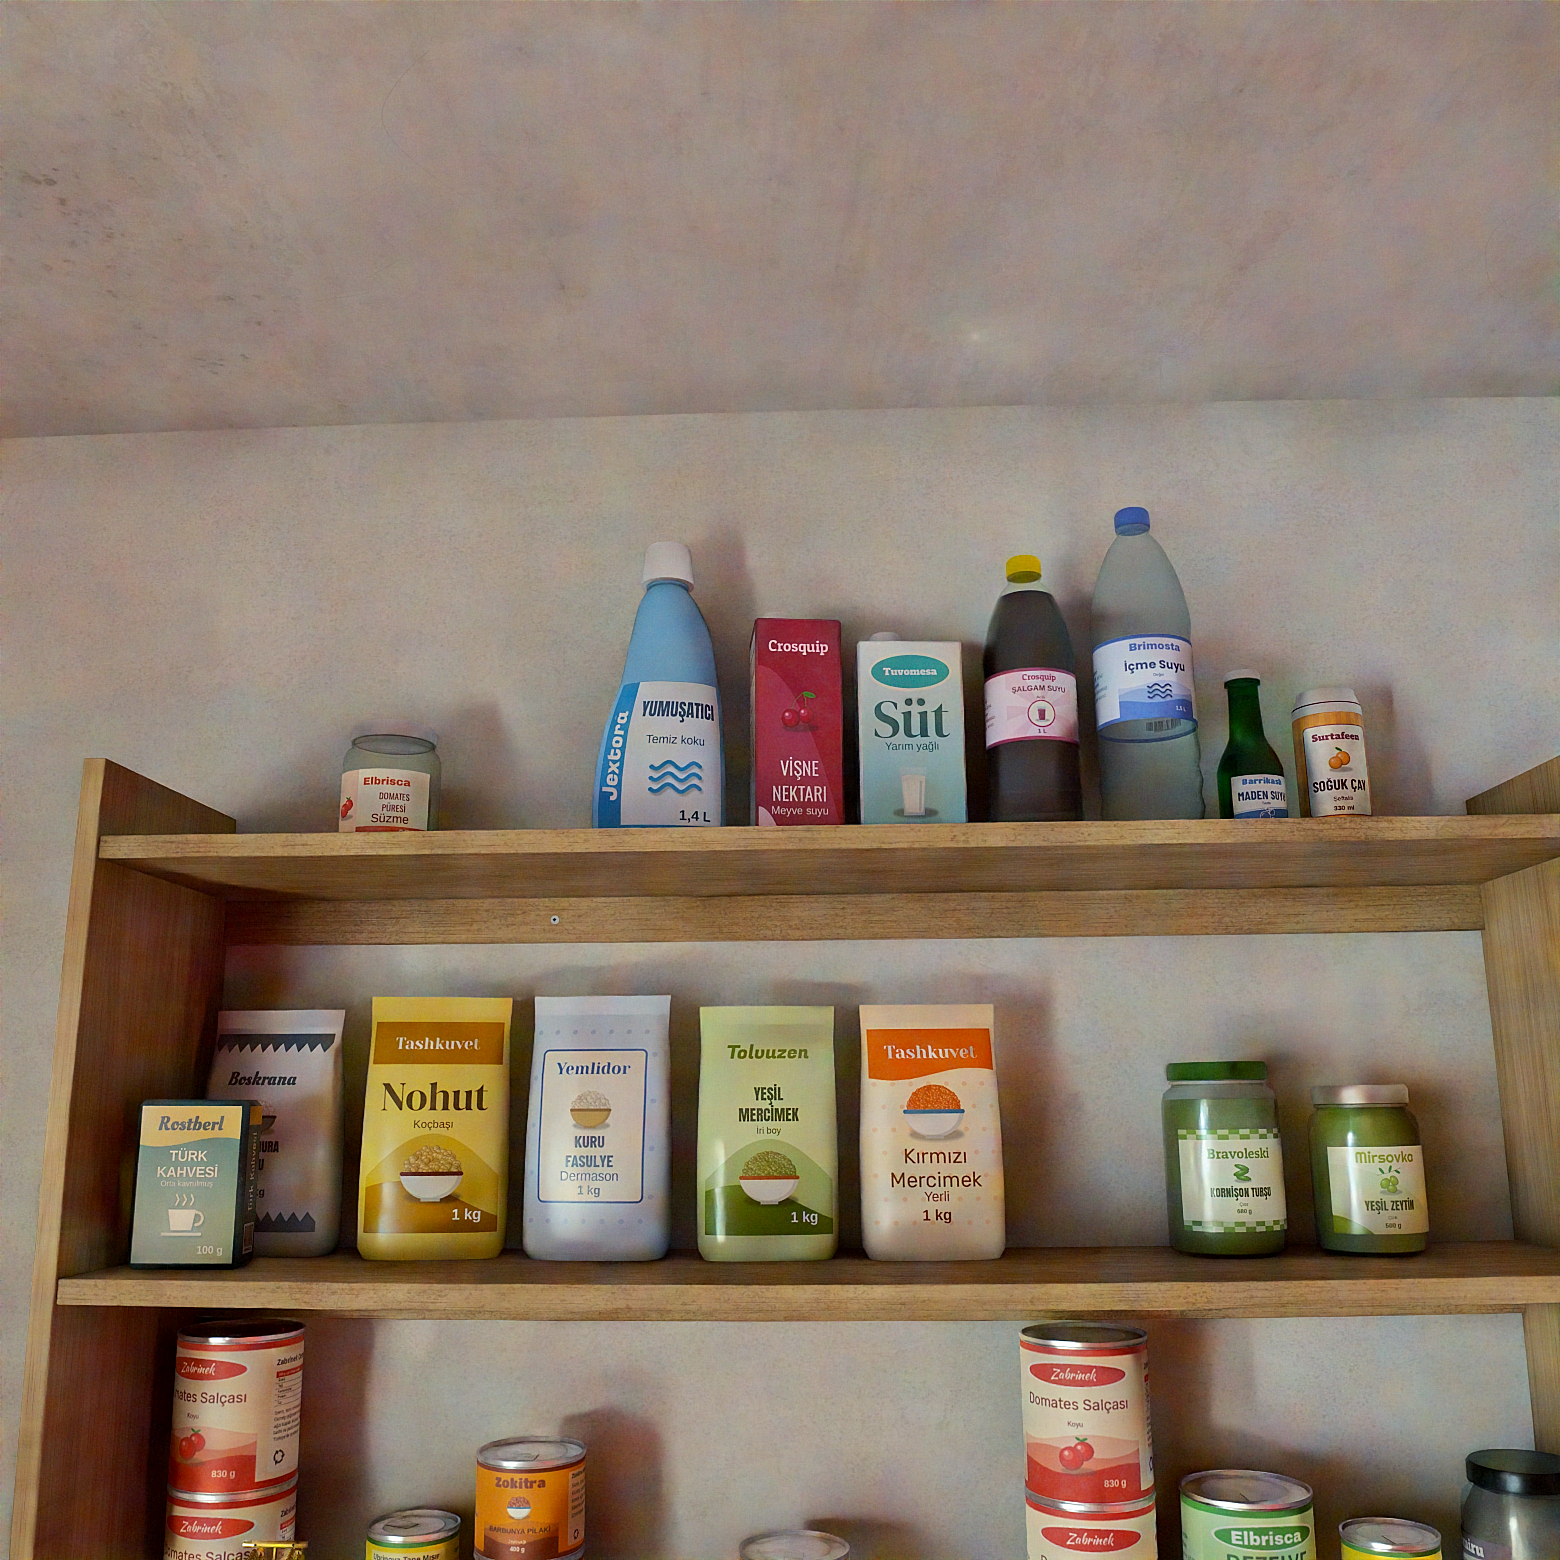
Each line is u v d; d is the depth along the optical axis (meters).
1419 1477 1.099
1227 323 1.185
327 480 1.342
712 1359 1.144
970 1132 1.084
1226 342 1.215
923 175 0.992
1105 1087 1.180
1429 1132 1.159
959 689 1.175
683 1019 1.209
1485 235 1.058
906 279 1.121
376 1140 1.096
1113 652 1.167
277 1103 1.122
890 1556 1.104
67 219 1.027
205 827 1.201
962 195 1.015
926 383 1.286
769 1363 1.141
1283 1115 1.168
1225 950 1.202
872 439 1.326
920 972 1.209
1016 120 0.935
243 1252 1.021
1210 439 1.311
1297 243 1.071
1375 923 1.189
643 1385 1.142
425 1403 1.146
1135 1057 1.185
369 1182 1.091
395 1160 1.091
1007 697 1.156
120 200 1.007
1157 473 1.306
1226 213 1.035
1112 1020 1.193
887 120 0.935
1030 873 1.113
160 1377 1.094
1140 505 1.299
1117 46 0.867
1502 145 0.955
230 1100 1.039
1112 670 1.165
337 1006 1.225
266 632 1.309
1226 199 1.018
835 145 0.960
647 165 0.980
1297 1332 1.128
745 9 0.836
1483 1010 1.180
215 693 1.297
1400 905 1.192
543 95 0.908
